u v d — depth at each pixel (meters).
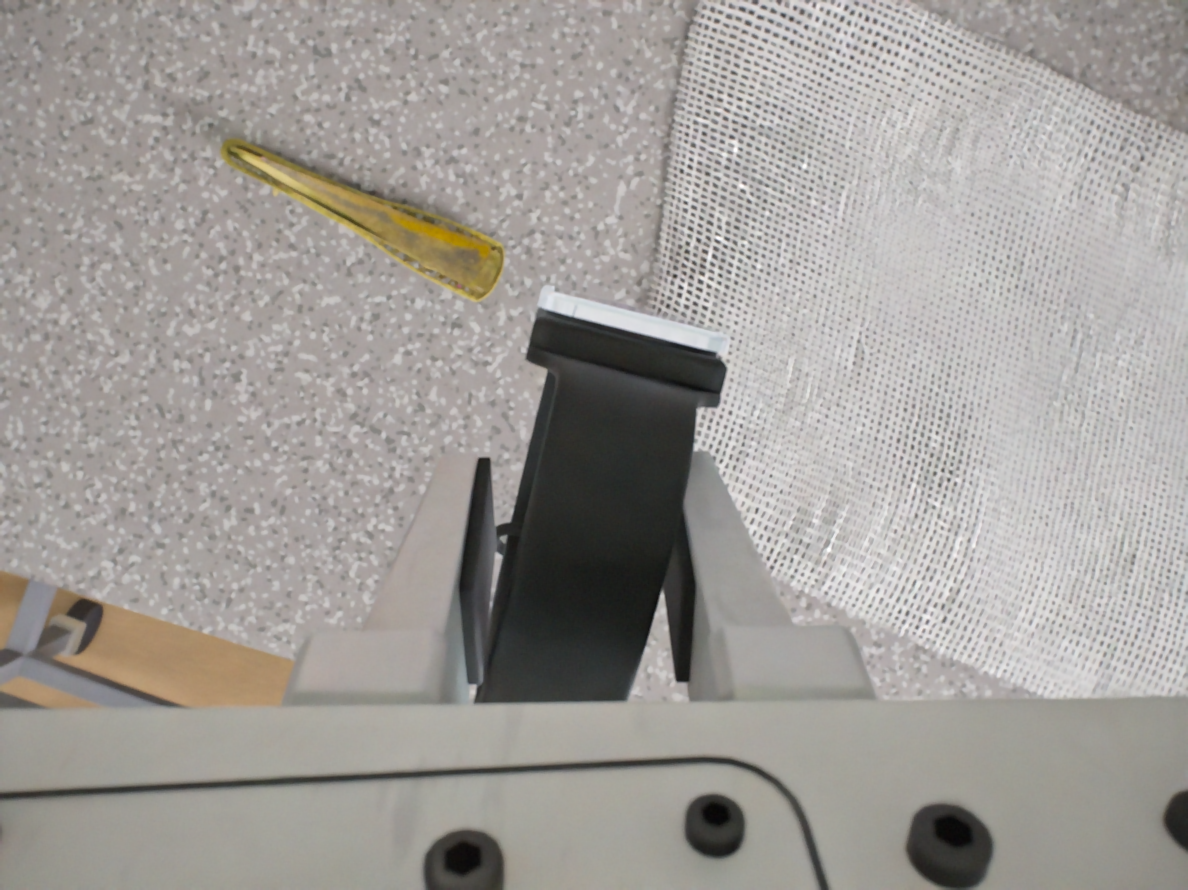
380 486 0.408
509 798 0.079
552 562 0.129
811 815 0.077
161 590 0.408
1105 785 0.079
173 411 0.403
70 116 0.395
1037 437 0.410
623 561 0.129
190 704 1.319
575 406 0.131
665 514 0.129
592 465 0.129
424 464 0.408
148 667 1.314
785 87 0.402
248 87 0.396
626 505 0.129
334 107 0.397
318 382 0.404
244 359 0.403
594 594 0.130
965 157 0.405
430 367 0.405
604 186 0.403
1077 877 0.072
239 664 1.317
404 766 0.082
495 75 0.398
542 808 0.078
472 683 0.132
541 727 0.085
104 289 0.400
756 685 0.098
